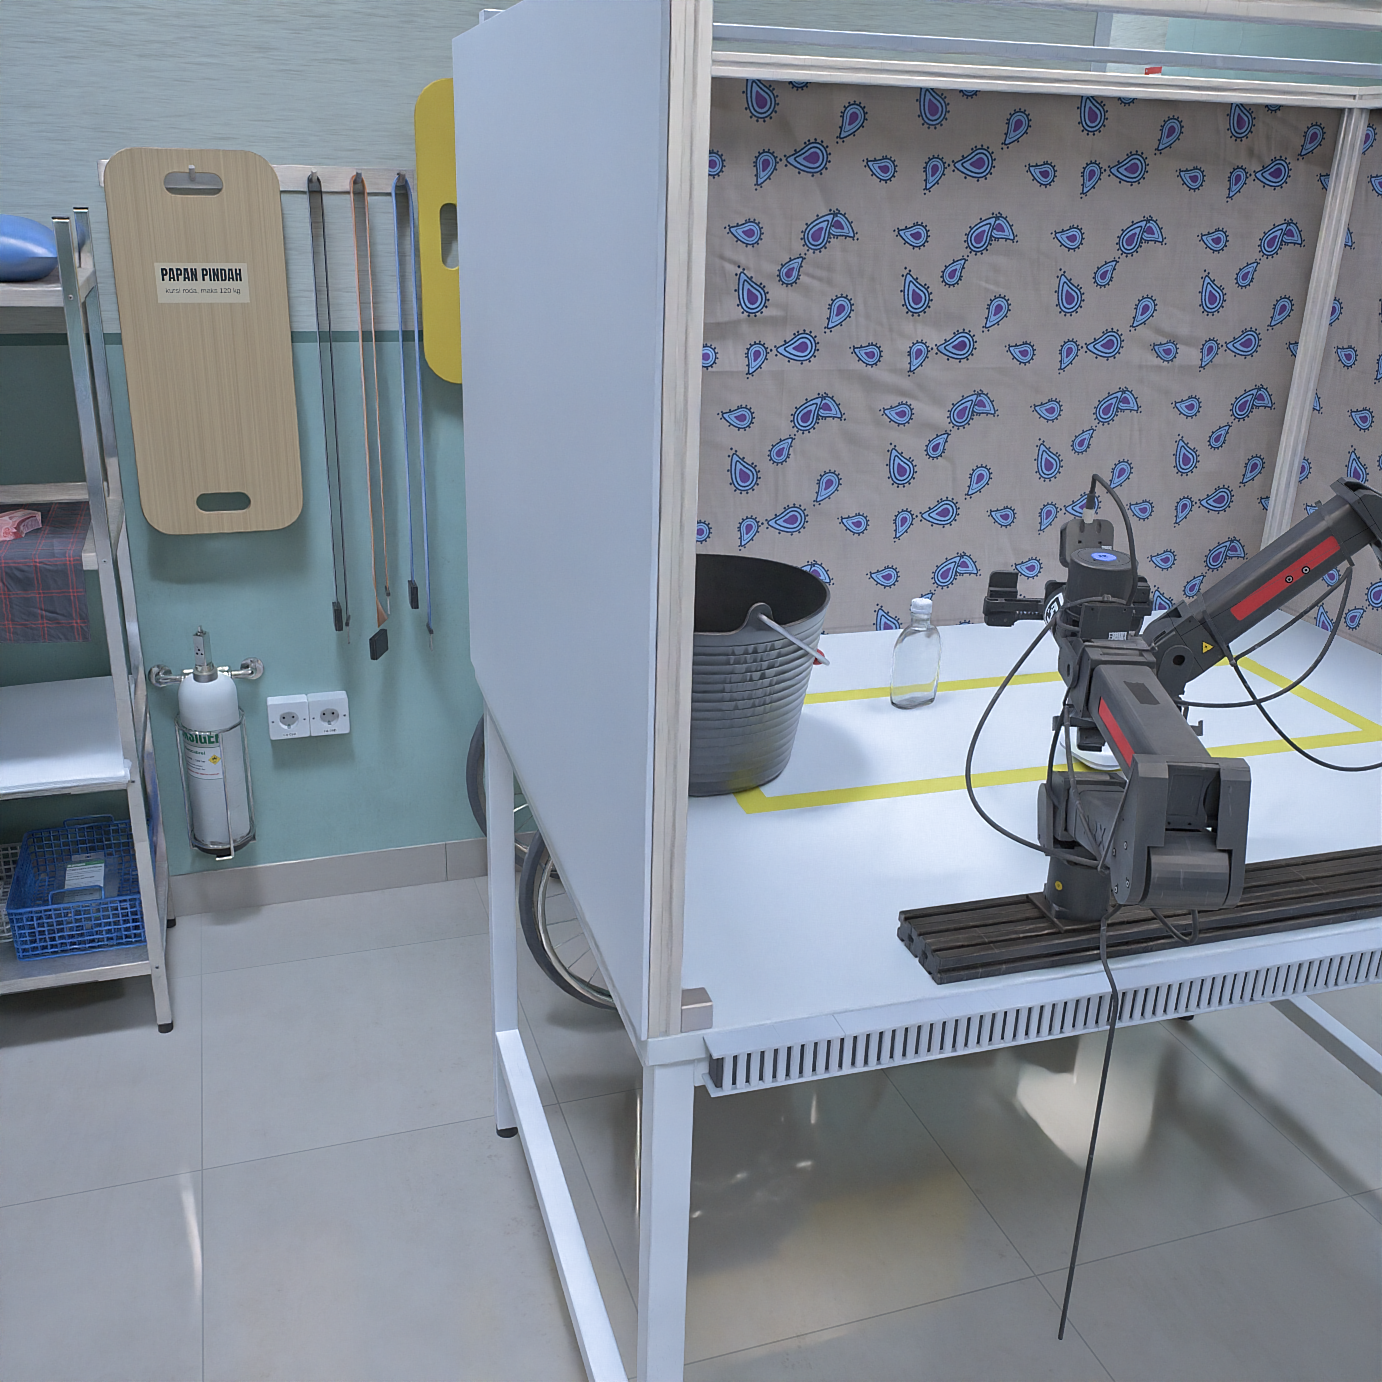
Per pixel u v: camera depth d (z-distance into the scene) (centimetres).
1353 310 219.6
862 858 149.5
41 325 248.7
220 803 276.9
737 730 158.0
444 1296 199.7
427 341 266.3
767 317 199.7
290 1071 247.7
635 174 97.5
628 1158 228.6
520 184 138.6
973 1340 195.0
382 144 256.2
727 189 191.4
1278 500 235.2
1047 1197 222.7
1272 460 234.7
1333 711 195.3
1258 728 188.5
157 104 242.3
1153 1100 246.9
